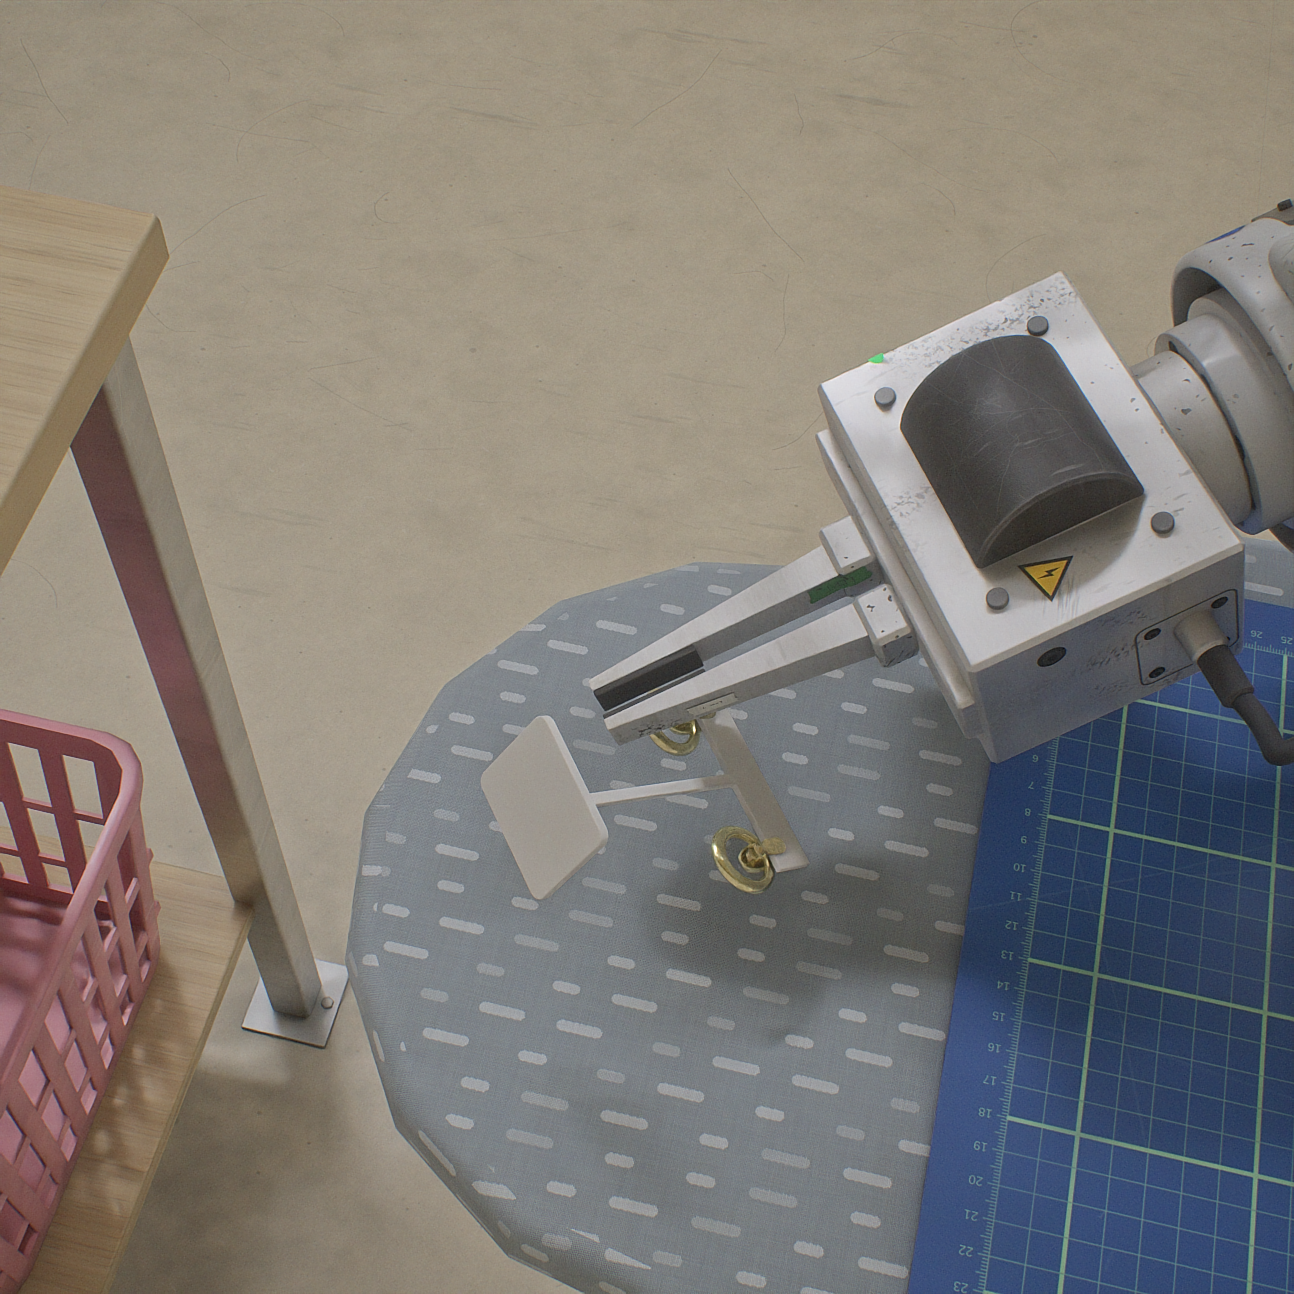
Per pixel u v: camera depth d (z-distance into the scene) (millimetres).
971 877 577
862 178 1988
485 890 571
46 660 1629
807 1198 521
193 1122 1407
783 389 1822
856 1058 544
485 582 1687
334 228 1927
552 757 492
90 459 889
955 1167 525
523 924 565
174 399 1795
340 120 2016
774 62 2087
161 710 1604
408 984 553
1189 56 2111
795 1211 519
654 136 2015
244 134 2000
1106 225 1959
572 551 1708
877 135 2025
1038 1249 513
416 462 1761
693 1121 533
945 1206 519
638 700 535
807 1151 529
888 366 535
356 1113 1414
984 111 2051
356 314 1862
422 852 577
